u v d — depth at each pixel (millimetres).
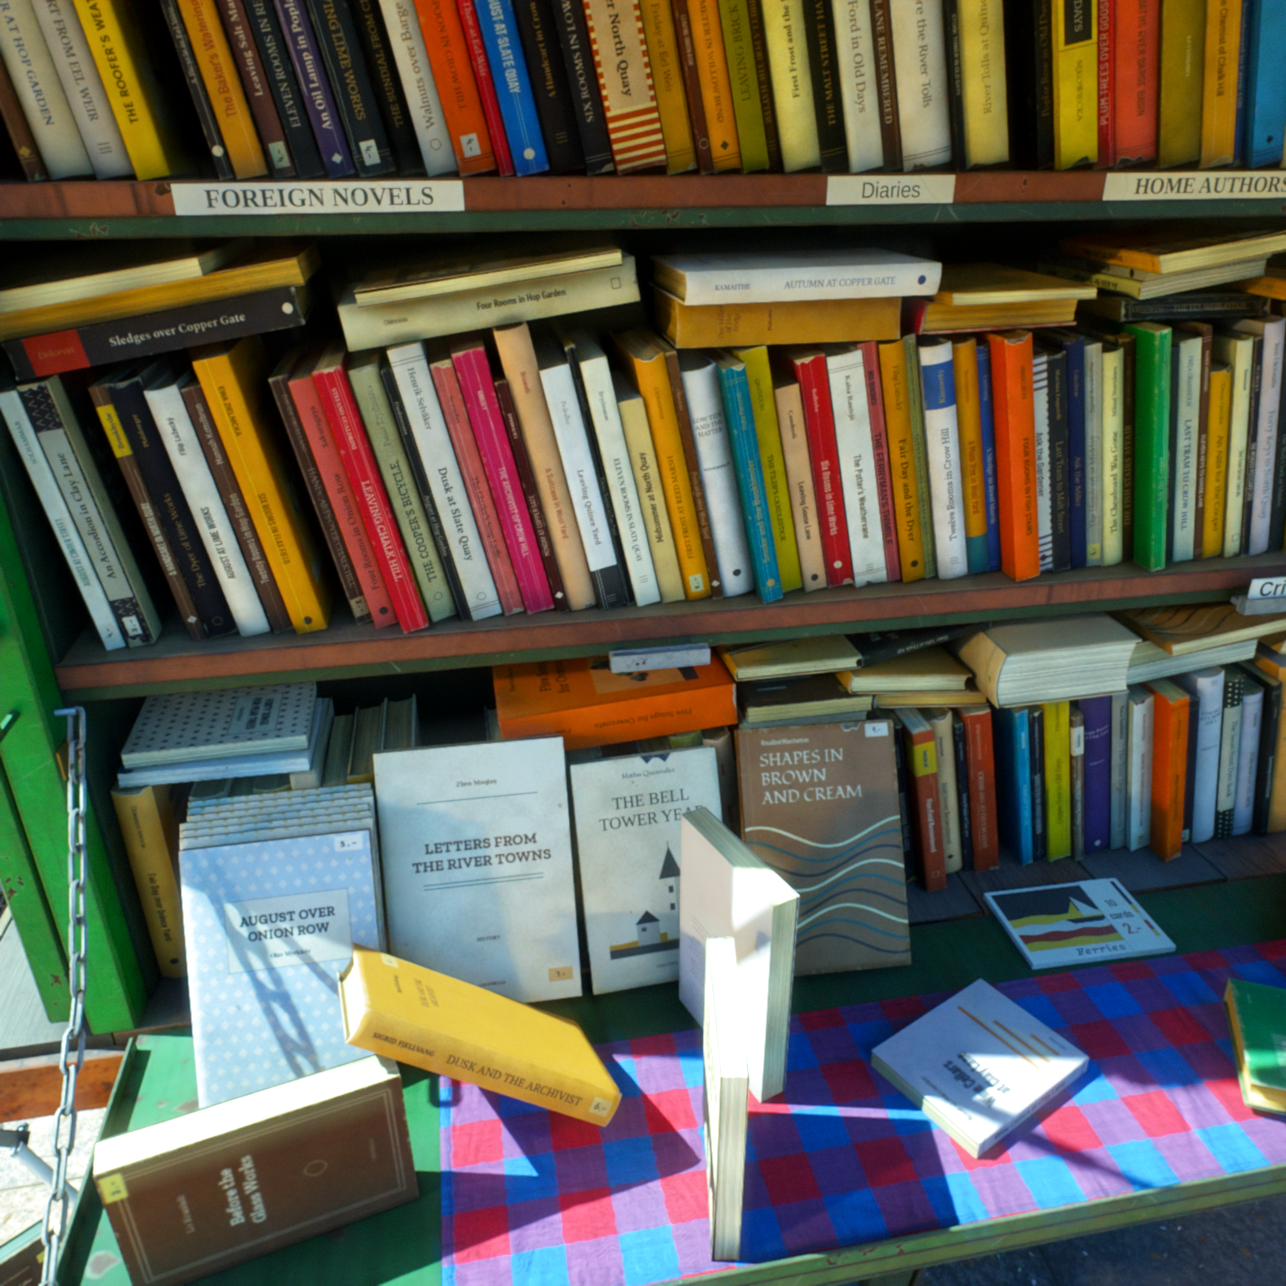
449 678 1207
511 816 927
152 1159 660
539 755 928
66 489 776
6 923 1060
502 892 929
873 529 916
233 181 689
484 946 928
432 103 708
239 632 863
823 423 871
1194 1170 790
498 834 926
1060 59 773
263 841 856
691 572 901
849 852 976
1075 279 981
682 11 708
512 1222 754
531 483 839
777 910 761
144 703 973
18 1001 962
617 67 715
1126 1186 778
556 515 855
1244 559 1002
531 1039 798
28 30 650
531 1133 822
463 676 1209
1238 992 914
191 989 835
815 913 969
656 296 906
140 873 930
